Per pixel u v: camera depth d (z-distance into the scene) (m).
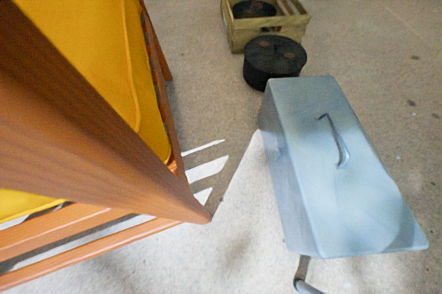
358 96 0.749
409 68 0.838
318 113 0.466
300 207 0.370
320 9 1.124
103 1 0.299
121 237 0.334
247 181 0.565
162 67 0.732
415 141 0.638
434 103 0.728
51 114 0.054
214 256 0.464
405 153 0.614
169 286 0.434
